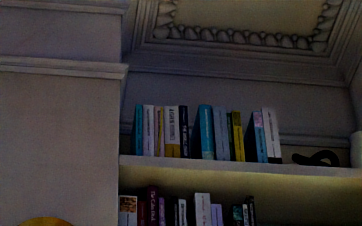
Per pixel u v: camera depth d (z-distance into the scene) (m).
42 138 2.614
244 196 2.754
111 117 2.710
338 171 2.704
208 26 3.189
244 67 3.328
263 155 2.751
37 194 2.476
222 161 2.662
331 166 2.845
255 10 3.131
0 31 2.888
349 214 2.867
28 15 2.958
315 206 2.818
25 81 2.756
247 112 3.213
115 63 2.830
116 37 2.949
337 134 3.172
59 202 2.469
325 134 3.165
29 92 2.728
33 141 2.601
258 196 2.757
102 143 2.636
